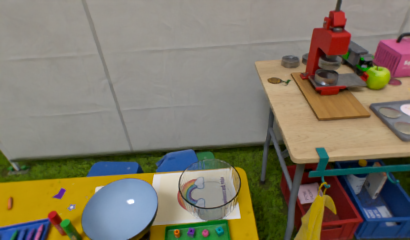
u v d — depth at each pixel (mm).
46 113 1434
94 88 1353
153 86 1362
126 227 730
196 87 1375
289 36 1230
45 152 1611
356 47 1021
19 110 1417
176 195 896
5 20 1134
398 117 785
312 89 916
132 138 1571
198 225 795
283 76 1026
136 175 977
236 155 1733
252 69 1326
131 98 1400
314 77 910
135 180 772
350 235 1216
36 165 1732
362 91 912
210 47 1245
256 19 1176
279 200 1441
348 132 746
